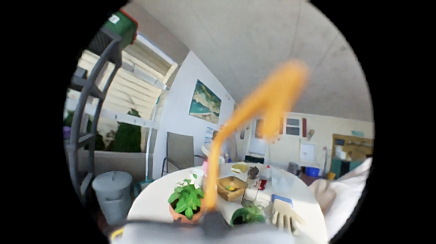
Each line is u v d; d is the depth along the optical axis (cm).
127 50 65.9
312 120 243.2
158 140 89.2
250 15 44.1
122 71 73.1
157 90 141.0
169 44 73.0
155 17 40.6
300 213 17.5
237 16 48.1
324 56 47.5
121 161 51.4
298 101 197.6
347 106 94.3
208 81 165.4
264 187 39.5
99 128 58.4
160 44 63.4
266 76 146.5
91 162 23.8
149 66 111.6
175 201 17.3
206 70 153.1
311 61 67.5
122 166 51.7
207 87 162.2
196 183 33.7
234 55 112.0
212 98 183.9
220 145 5.2
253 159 334.7
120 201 27.4
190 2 33.1
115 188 26.9
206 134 183.7
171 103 100.0
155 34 52.6
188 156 124.1
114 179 31.3
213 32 73.1
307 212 16.7
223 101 240.1
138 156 67.4
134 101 104.8
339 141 154.6
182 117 121.6
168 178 37.0
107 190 21.8
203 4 36.5
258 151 357.7
